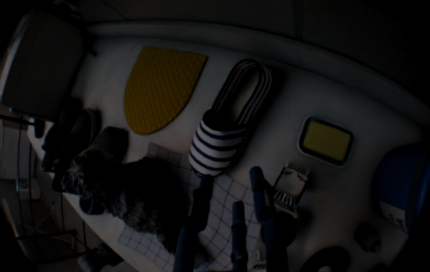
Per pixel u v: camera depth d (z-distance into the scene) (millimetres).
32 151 2339
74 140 506
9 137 1840
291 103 375
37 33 419
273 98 389
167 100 463
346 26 206
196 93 449
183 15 381
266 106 392
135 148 490
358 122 320
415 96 209
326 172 334
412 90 213
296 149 361
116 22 490
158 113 467
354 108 326
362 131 315
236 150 372
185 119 450
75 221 1859
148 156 468
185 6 340
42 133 725
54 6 422
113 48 588
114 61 572
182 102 450
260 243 357
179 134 450
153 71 492
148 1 350
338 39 246
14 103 430
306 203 339
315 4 200
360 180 305
